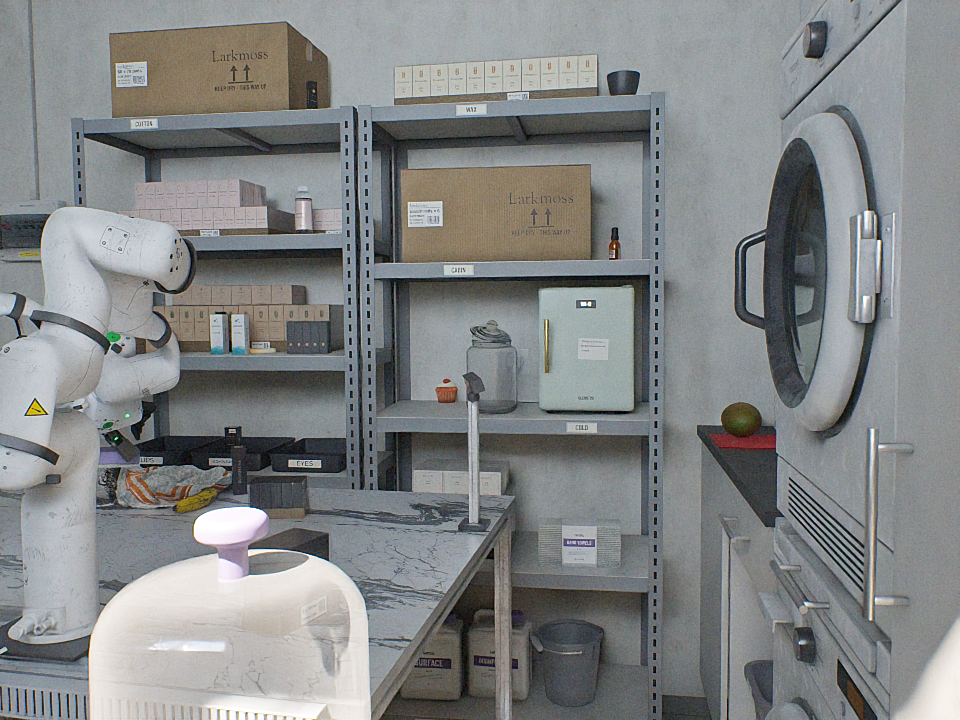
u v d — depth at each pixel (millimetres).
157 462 2432
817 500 1202
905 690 836
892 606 894
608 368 2269
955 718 718
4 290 2895
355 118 2265
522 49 2581
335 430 2751
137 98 2382
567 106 2160
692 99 2516
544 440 2651
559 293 2275
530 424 2229
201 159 2758
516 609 2701
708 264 2541
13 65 2835
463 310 2662
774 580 1472
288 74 2305
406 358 2694
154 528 1760
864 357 1011
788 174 1227
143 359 1431
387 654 1114
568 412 2355
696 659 2625
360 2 2645
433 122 2402
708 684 2403
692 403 2575
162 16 2745
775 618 1332
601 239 2583
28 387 1016
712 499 2321
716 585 2239
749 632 2121
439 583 1397
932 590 768
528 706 2379
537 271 2200
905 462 836
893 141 885
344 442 2654
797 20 2458
